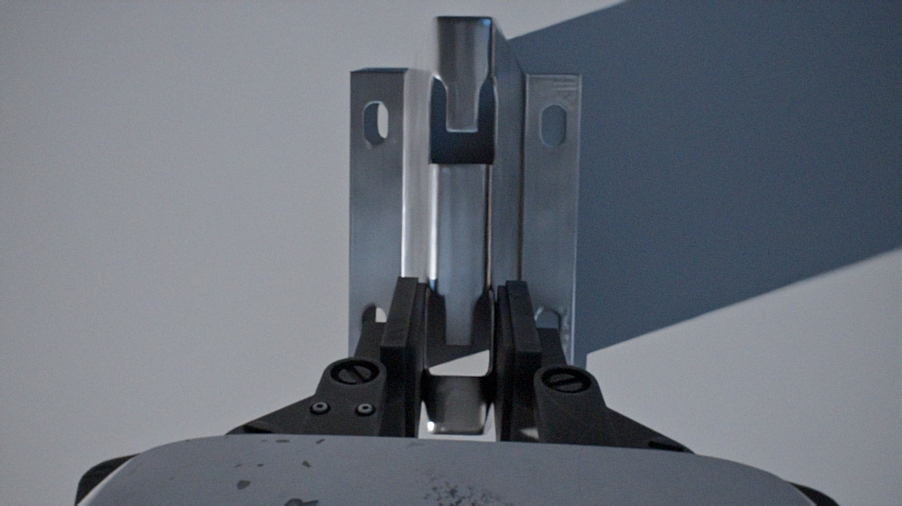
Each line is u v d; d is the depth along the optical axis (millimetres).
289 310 221
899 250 213
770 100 211
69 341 224
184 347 223
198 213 220
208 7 215
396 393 131
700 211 214
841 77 210
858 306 214
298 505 80
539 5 212
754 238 214
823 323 215
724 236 214
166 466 89
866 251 213
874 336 215
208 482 85
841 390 216
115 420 225
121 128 219
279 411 124
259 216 219
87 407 225
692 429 219
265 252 220
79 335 224
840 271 214
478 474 87
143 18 216
